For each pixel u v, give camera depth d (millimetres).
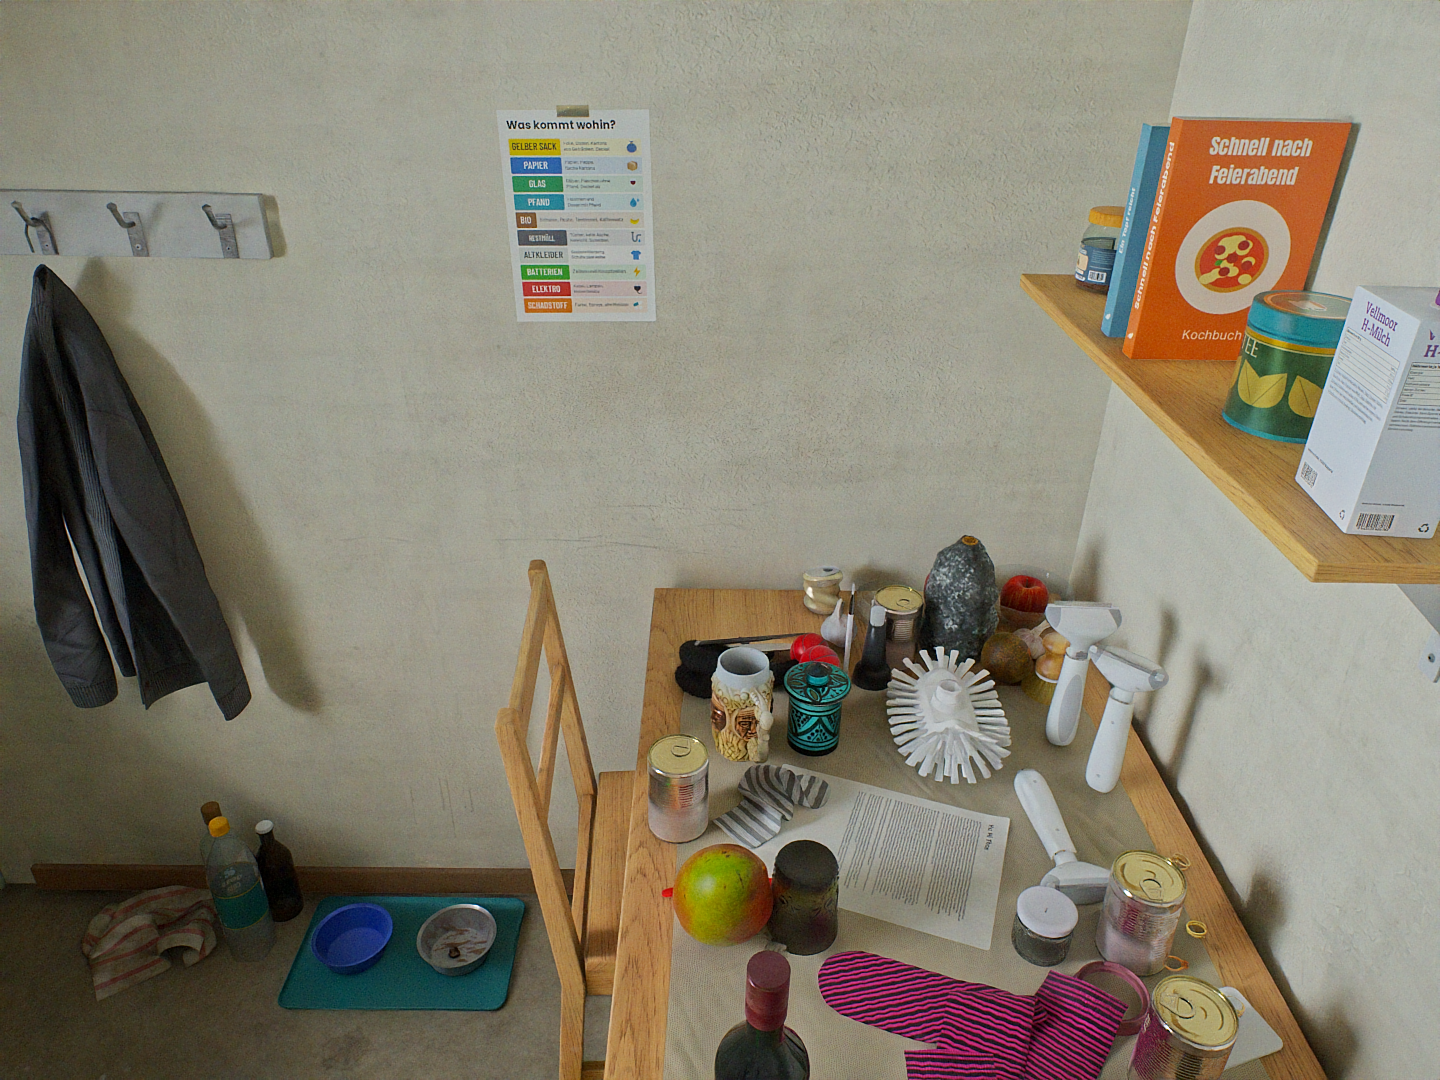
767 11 1348
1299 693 1081
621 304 1535
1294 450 888
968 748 1296
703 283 1522
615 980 1070
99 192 1440
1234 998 1018
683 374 1590
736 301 1535
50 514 1611
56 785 1991
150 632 1754
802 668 1384
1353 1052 983
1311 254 1046
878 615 1475
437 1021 1858
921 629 1579
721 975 1076
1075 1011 1035
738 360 1579
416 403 1612
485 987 1919
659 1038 1012
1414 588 843
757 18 1352
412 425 1630
